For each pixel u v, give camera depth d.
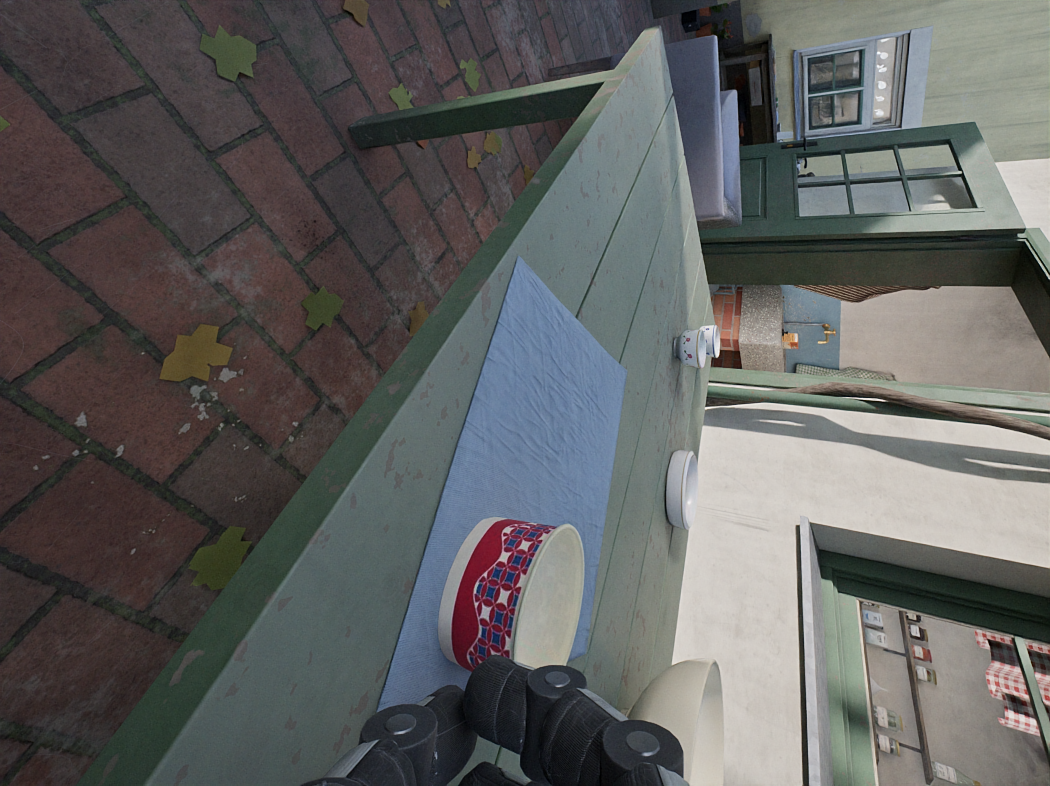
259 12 0.919
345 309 1.067
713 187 1.701
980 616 1.424
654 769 0.121
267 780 0.190
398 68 1.242
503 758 0.333
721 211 1.694
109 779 0.160
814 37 5.343
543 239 0.417
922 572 1.516
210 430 0.814
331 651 0.217
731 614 1.413
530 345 0.386
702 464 1.799
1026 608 1.387
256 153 0.903
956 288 2.985
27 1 0.637
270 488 0.901
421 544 0.271
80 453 0.666
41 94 0.646
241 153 0.878
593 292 0.515
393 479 0.254
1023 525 1.395
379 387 0.280
